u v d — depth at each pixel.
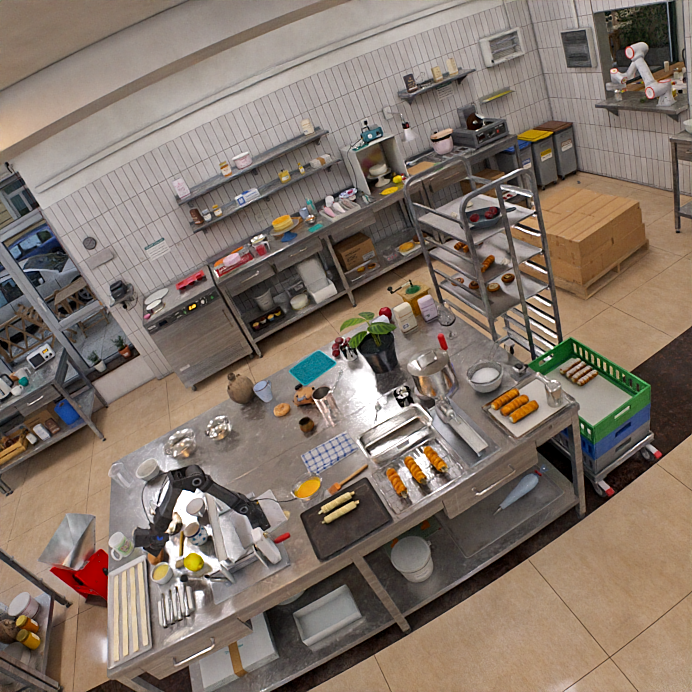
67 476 4.513
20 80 1.514
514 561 2.385
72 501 4.157
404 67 4.868
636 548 2.171
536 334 3.149
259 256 4.611
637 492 2.398
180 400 4.865
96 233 4.516
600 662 1.847
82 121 4.059
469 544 2.347
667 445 2.533
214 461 2.540
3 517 4.344
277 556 1.862
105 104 2.075
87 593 3.168
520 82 5.380
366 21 4.537
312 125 4.818
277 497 2.180
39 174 4.107
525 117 5.597
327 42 4.509
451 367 2.167
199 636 1.763
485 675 1.992
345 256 5.188
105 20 1.322
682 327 3.165
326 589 2.434
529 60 5.295
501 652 2.048
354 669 2.227
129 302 4.913
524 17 5.045
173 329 4.486
